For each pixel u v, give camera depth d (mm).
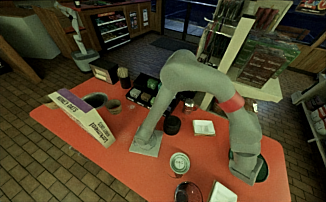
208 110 875
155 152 554
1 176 1148
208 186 490
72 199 1076
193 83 205
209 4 3056
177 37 4071
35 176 1169
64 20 2231
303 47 2791
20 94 1863
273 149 628
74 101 398
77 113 367
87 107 385
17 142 1372
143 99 773
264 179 479
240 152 346
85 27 2385
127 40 3235
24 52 2496
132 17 3302
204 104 797
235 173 432
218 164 553
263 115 1982
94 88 835
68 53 2552
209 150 596
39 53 2518
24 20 2069
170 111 696
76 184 1153
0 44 1577
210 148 603
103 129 472
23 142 1378
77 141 573
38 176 1171
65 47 2441
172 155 541
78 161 1290
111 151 554
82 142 571
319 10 2386
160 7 3657
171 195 460
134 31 3583
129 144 583
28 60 2513
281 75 2966
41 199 1060
